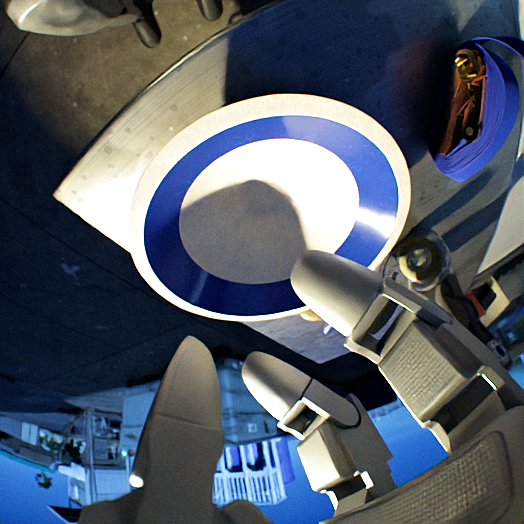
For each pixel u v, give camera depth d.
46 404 5.478
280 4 0.098
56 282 1.422
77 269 1.369
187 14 0.565
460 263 0.376
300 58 0.125
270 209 0.206
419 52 0.119
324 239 0.206
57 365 2.655
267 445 6.113
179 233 0.163
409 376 0.055
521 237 0.436
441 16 0.092
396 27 0.106
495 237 0.394
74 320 1.818
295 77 0.135
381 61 0.127
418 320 0.062
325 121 0.099
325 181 0.166
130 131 0.144
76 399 4.520
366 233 0.180
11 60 0.447
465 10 0.080
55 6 0.132
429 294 0.296
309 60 0.127
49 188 0.929
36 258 1.224
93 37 0.535
